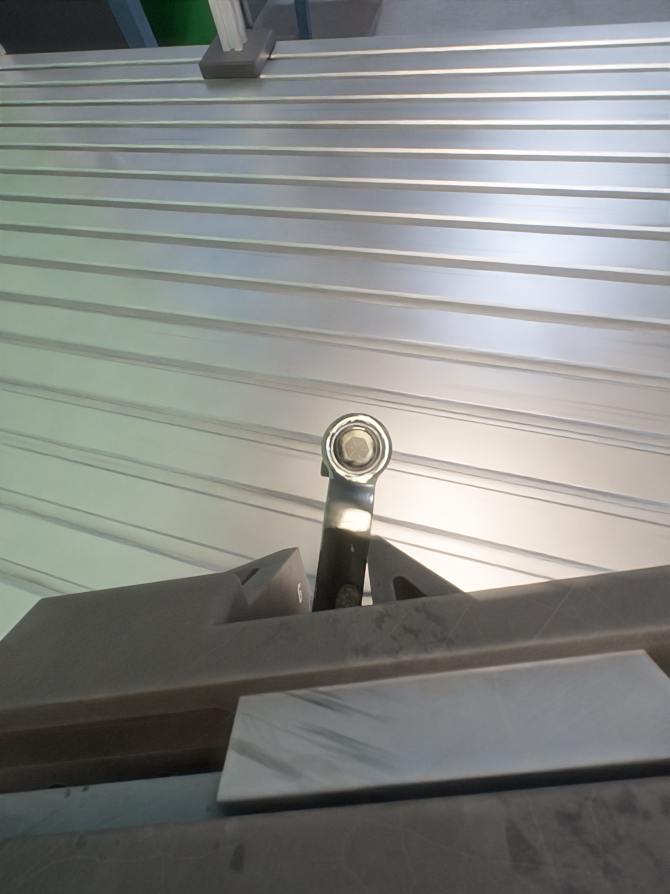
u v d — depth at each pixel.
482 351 0.198
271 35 0.339
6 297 0.280
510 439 0.178
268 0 2.113
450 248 0.227
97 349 0.242
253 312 0.229
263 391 0.207
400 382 0.197
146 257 0.262
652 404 0.175
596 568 0.153
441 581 0.074
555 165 0.242
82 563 0.183
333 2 1.800
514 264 0.219
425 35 0.321
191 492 0.190
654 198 0.227
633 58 0.271
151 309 0.243
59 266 0.282
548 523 0.161
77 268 0.279
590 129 0.256
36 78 0.392
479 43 0.305
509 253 0.220
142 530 0.198
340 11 1.758
